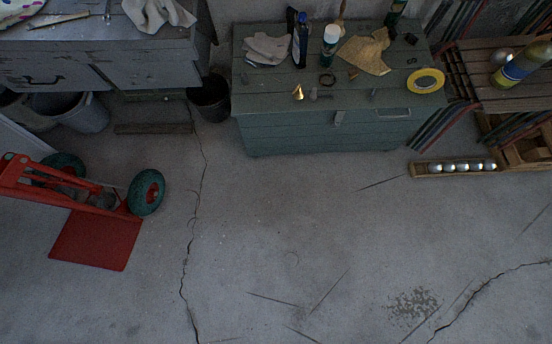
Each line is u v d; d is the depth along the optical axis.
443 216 1.408
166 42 0.896
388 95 1.056
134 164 1.522
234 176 1.495
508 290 1.276
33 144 1.289
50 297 1.266
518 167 1.414
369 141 1.372
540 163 1.364
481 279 1.293
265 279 1.291
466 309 1.244
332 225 1.390
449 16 1.317
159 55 0.954
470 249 1.345
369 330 1.209
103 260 1.320
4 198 1.448
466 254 1.335
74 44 0.891
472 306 1.249
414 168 1.462
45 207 1.428
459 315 1.235
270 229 1.383
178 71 1.050
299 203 1.436
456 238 1.365
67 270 1.309
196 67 1.079
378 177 1.492
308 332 1.206
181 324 1.219
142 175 1.245
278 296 1.262
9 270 1.312
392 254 1.334
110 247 1.343
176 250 1.342
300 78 1.088
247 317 1.229
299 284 1.282
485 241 1.360
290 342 1.191
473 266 1.314
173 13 0.860
